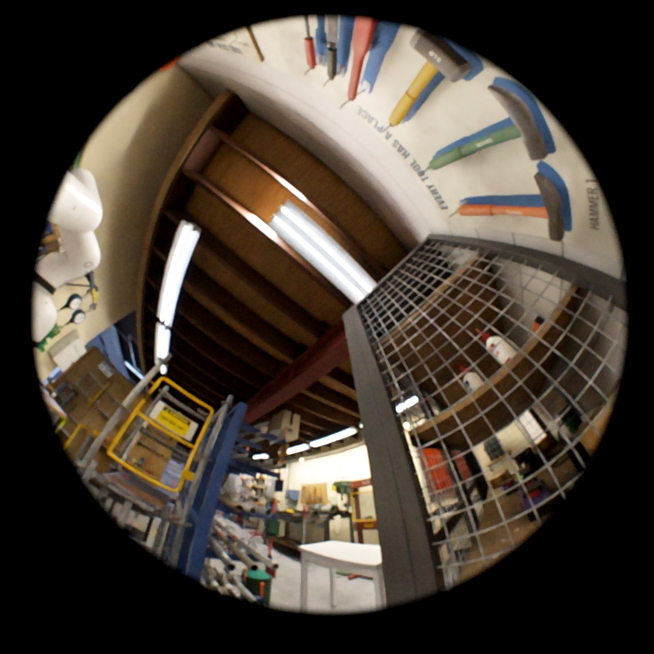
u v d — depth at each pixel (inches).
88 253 4.07
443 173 12.46
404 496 6.98
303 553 19.48
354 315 33.17
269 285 54.76
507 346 10.17
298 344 70.34
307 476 109.69
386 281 33.02
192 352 68.44
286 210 34.36
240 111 23.13
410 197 23.84
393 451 10.55
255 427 43.95
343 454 106.31
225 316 63.12
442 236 24.44
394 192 26.69
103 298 34.98
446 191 14.62
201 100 18.04
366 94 8.13
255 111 24.11
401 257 53.34
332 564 13.86
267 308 61.94
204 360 71.65
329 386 86.69
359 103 10.04
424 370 27.82
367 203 43.83
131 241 39.34
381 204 36.75
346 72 5.94
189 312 52.36
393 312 37.73
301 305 61.76
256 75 9.10
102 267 28.66
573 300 5.00
